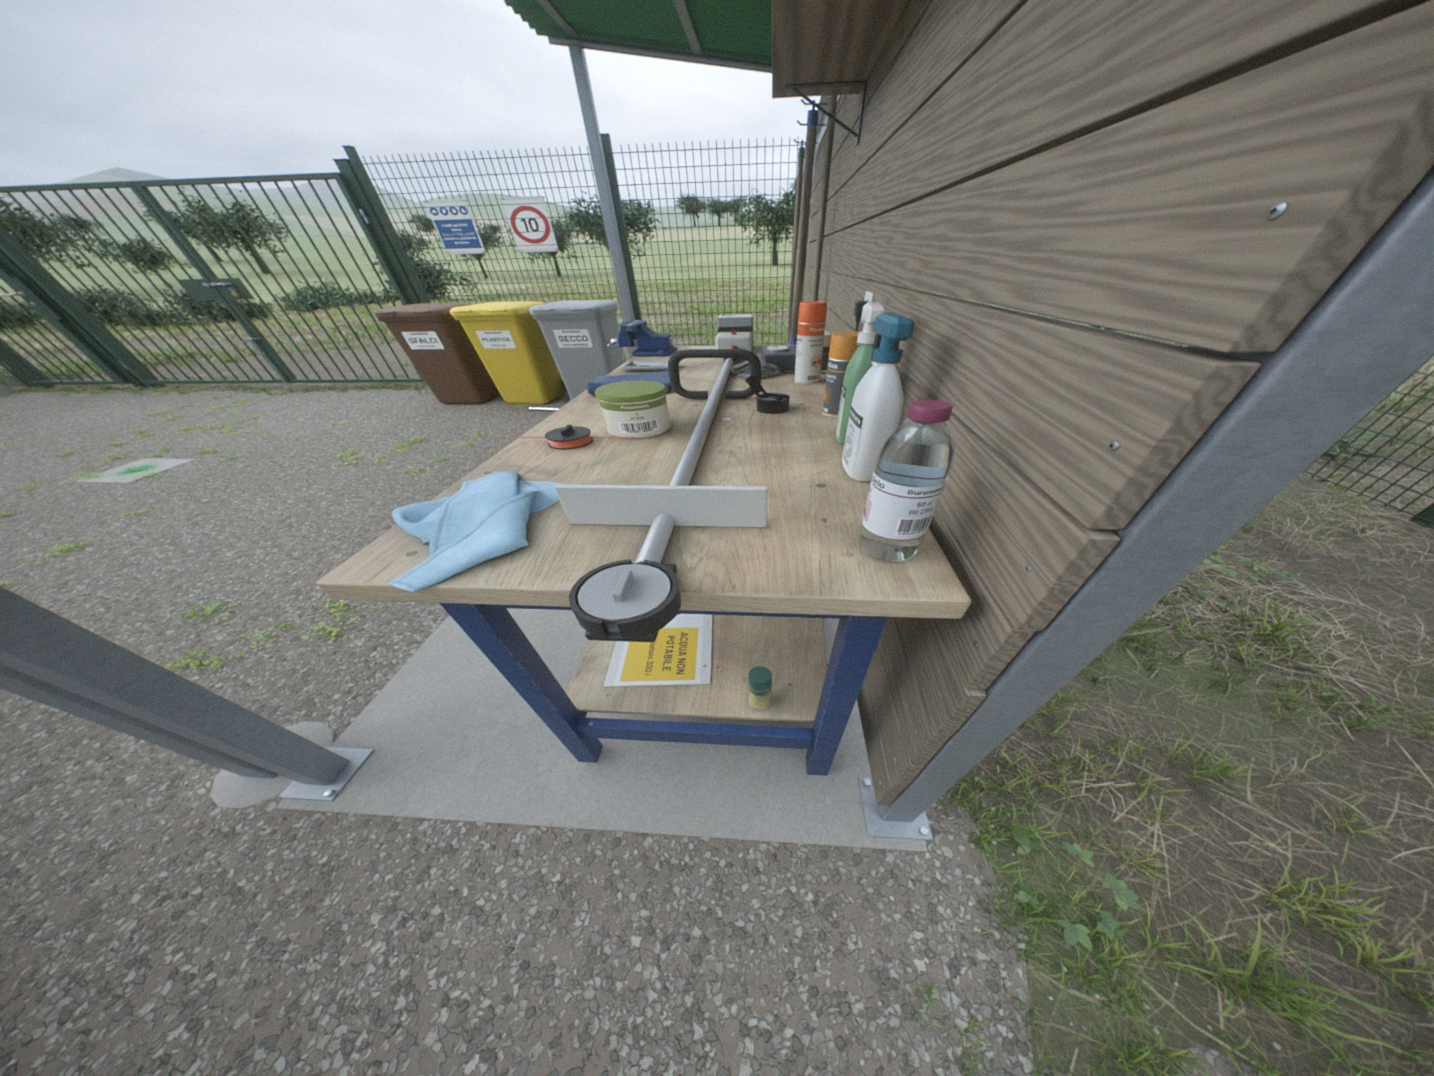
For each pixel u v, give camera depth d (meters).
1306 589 1.429
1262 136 0.194
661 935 0.728
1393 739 0.991
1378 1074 0.592
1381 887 0.764
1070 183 0.318
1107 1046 0.618
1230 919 0.732
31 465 2.613
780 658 0.973
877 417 0.550
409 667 1.227
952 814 0.878
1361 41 0.162
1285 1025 0.631
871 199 0.959
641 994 0.672
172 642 1.334
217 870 0.823
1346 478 2.030
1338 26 0.173
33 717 1.118
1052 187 0.339
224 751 0.799
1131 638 1.250
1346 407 0.218
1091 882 0.779
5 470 2.554
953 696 0.493
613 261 2.713
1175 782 0.922
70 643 0.587
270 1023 0.654
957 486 0.495
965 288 0.486
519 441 0.803
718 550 0.488
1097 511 0.285
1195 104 0.225
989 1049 0.618
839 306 1.370
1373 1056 0.606
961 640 0.476
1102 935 0.693
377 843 0.856
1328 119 0.171
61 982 0.697
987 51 0.448
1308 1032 0.625
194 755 0.869
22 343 12.309
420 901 0.776
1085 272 0.301
